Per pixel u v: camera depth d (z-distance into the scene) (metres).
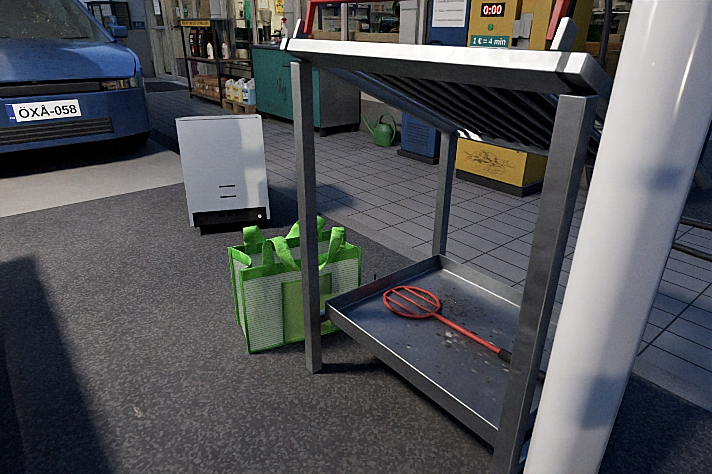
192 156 2.377
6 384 1.473
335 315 1.408
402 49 0.822
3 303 1.898
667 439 1.300
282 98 5.109
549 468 0.767
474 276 1.641
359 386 1.480
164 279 2.088
